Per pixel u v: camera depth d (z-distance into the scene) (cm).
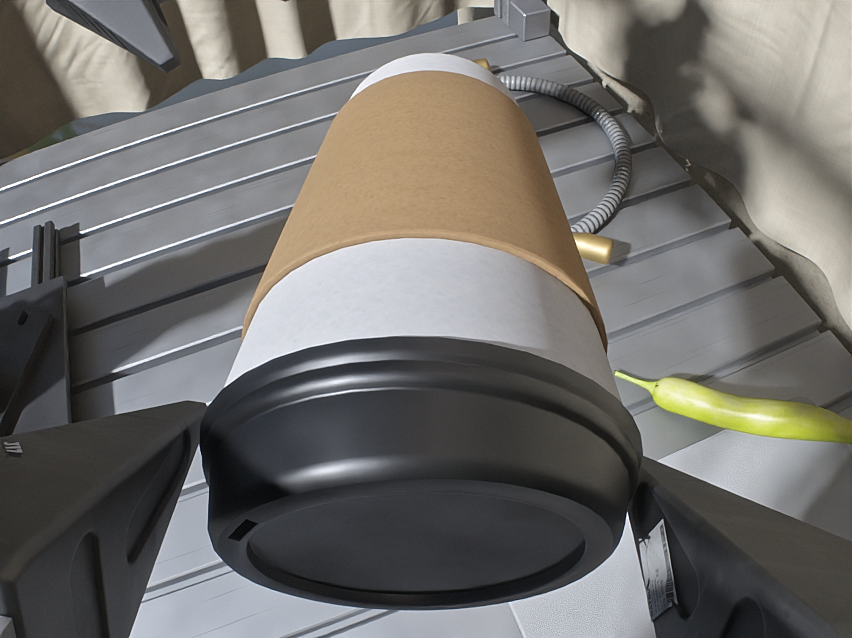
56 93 70.7
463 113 11.8
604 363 9.2
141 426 8.9
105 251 59.9
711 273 53.1
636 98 78.5
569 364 8.2
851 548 7.5
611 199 56.8
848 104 42.3
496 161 10.9
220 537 8.3
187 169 66.2
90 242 60.8
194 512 43.8
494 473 7.1
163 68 12.3
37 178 68.3
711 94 55.3
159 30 12.1
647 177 60.5
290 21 73.5
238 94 73.8
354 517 8.3
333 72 74.9
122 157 68.5
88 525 6.2
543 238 9.9
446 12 81.0
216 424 8.5
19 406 46.8
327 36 78.7
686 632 7.8
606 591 38.4
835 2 39.9
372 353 7.5
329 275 8.9
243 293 55.4
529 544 9.2
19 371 47.7
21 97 67.8
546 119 66.7
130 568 7.5
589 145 63.8
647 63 66.0
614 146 62.0
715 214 57.1
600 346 9.6
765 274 53.2
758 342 48.7
